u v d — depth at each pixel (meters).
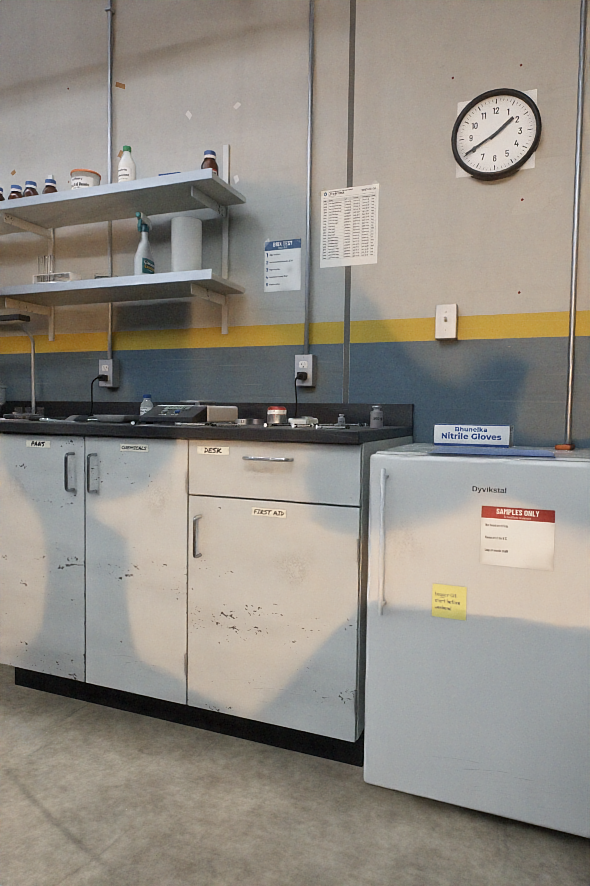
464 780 1.365
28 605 1.915
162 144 2.444
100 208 2.361
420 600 1.387
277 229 2.272
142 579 1.746
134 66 2.479
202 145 2.376
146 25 2.450
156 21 2.432
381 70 2.104
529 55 1.927
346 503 1.507
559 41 1.893
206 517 1.658
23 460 1.897
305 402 2.257
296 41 2.215
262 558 1.599
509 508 1.305
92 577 1.813
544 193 1.926
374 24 2.106
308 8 2.193
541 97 1.919
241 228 2.327
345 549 1.512
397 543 1.401
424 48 2.047
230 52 2.316
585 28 1.842
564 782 1.287
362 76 2.129
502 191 1.973
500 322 1.991
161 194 2.199
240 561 1.624
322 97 2.187
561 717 1.284
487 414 2.017
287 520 1.568
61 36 2.611
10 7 2.710
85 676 1.843
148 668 1.750
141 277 2.157
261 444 1.587
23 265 2.741
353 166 2.154
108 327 2.544
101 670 1.814
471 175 1.985
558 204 1.912
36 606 1.902
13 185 2.555
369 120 2.126
